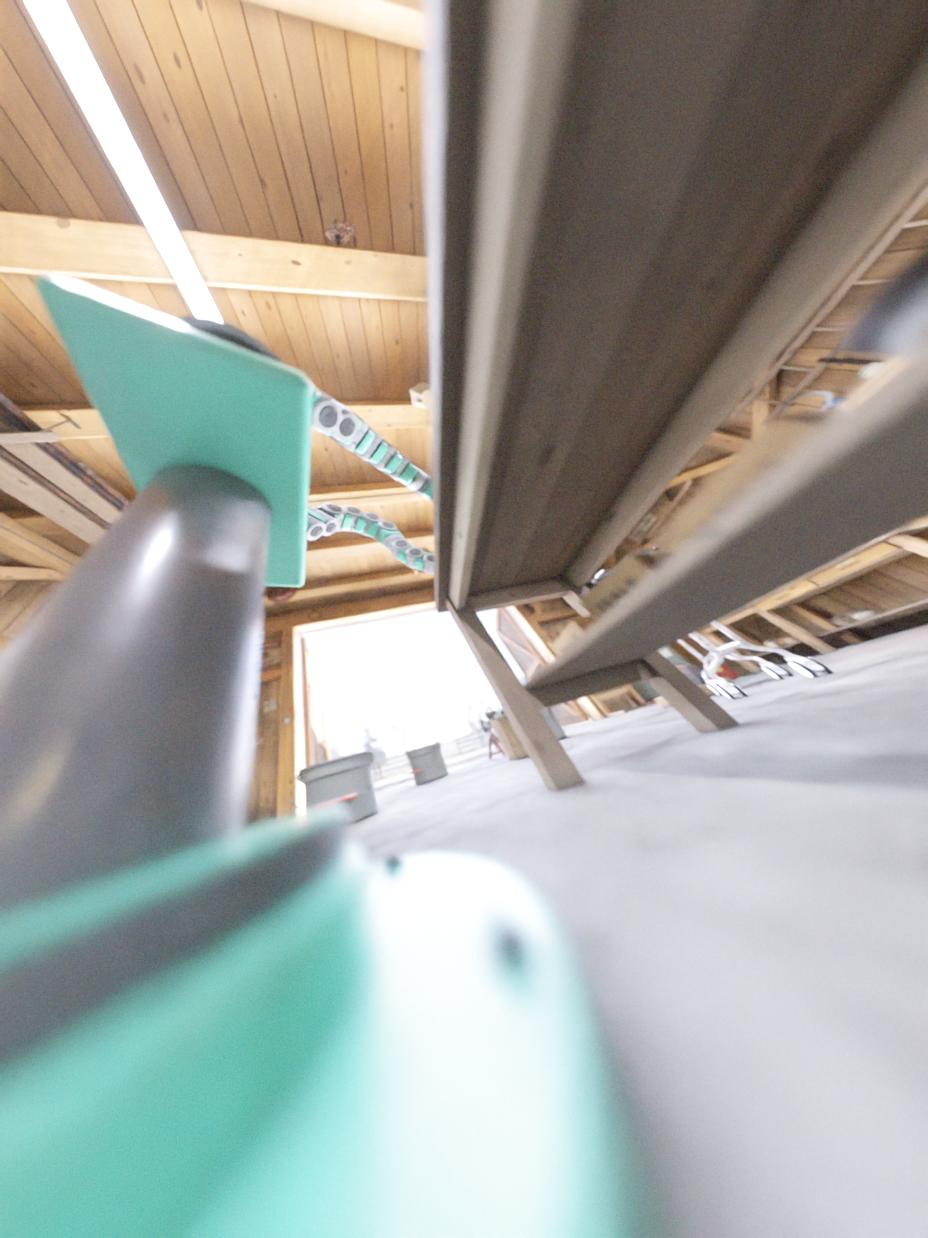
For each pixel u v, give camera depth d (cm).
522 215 25.8
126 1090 7.3
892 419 15.4
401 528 384.6
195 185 143.5
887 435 16.6
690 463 361.5
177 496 36.6
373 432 82.2
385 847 55.4
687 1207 7.6
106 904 9.4
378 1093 8.8
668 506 403.4
